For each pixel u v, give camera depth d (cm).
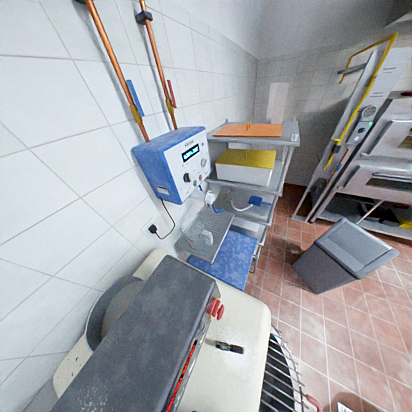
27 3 20.6
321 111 162.0
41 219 29.3
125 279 45.2
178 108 60.3
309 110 167.1
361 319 104.5
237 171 85.5
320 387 82.3
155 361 20.9
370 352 90.2
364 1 100.6
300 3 116.0
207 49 67.6
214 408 25.7
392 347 90.0
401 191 106.2
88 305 43.5
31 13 21.3
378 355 88.4
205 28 62.1
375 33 108.1
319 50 130.1
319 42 126.6
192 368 29.3
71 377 30.9
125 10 33.1
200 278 30.7
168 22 44.8
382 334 95.9
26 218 27.1
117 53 34.4
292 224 189.6
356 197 144.8
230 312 38.4
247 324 35.8
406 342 90.6
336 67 132.4
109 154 39.5
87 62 29.7
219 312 33.3
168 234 70.4
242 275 88.7
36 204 28.1
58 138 28.8
